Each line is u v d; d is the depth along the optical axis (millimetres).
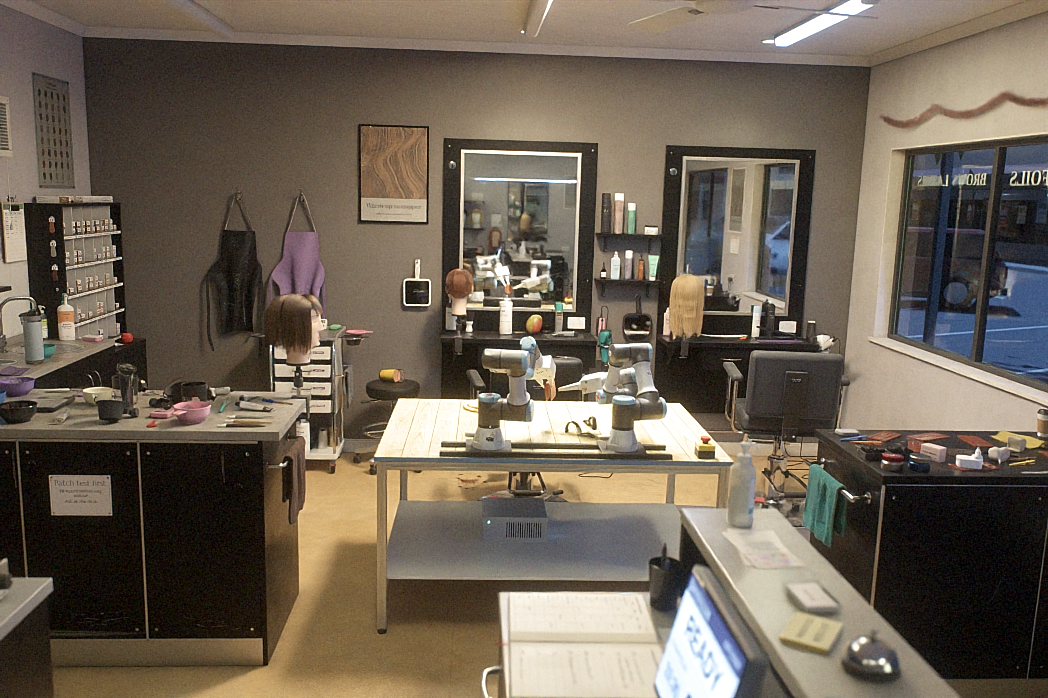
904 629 3149
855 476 3271
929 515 3080
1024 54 4273
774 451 5139
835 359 4698
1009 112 4385
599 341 5861
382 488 3527
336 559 4344
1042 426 3614
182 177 5773
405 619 3754
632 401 3547
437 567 3720
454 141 5819
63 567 3242
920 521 3082
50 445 3163
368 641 3562
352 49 5700
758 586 1644
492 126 5835
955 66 4881
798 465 6112
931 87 5132
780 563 1747
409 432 3850
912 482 3061
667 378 6180
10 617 1876
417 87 5764
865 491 3187
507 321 5890
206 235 5844
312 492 5296
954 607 3146
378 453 3529
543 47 5733
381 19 5065
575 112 5851
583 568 3751
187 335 5949
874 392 5787
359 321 6002
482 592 4028
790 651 1409
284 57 5684
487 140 5830
